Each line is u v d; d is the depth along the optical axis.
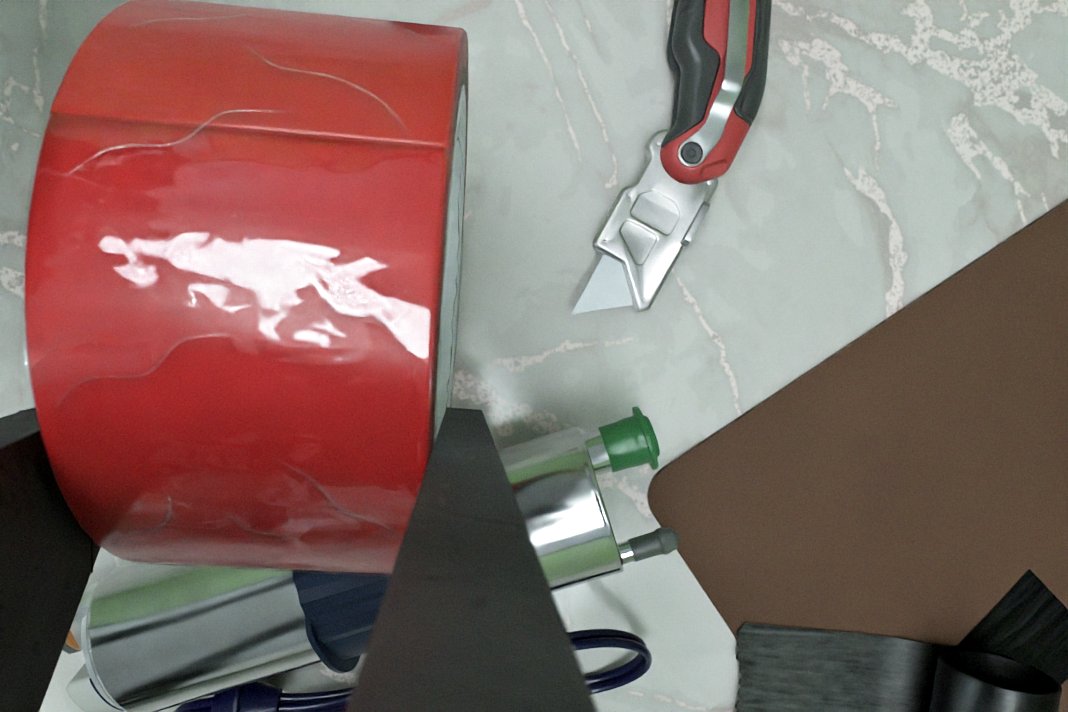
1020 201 0.297
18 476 0.108
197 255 0.104
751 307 0.293
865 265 0.295
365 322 0.106
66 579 0.122
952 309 0.295
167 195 0.104
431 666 0.060
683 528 0.293
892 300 0.296
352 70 0.115
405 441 0.111
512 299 0.286
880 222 0.294
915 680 0.301
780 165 0.290
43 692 0.117
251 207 0.105
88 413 0.108
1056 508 0.303
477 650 0.063
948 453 0.299
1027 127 0.296
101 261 0.103
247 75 0.112
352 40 0.121
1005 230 0.298
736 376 0.294
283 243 0.105
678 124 0.268
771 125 0.289
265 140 0.107
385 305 0.106
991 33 0.292
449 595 0.072
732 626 0.297
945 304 0.295
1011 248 0.295
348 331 0.106
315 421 0.109
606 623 0.297
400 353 0.107
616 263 0.278
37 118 0.270
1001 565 0.303
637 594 0.297
